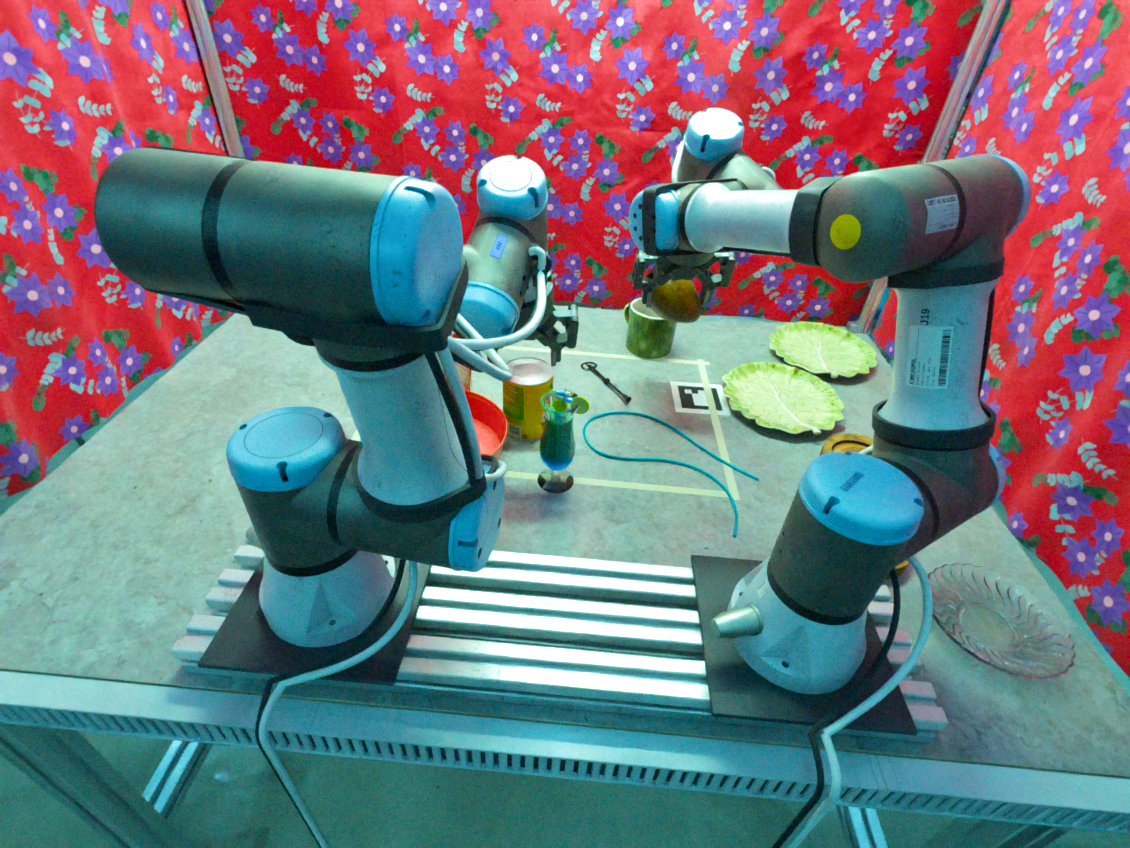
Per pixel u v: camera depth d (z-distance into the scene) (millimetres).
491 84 1011
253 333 1085
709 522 759
